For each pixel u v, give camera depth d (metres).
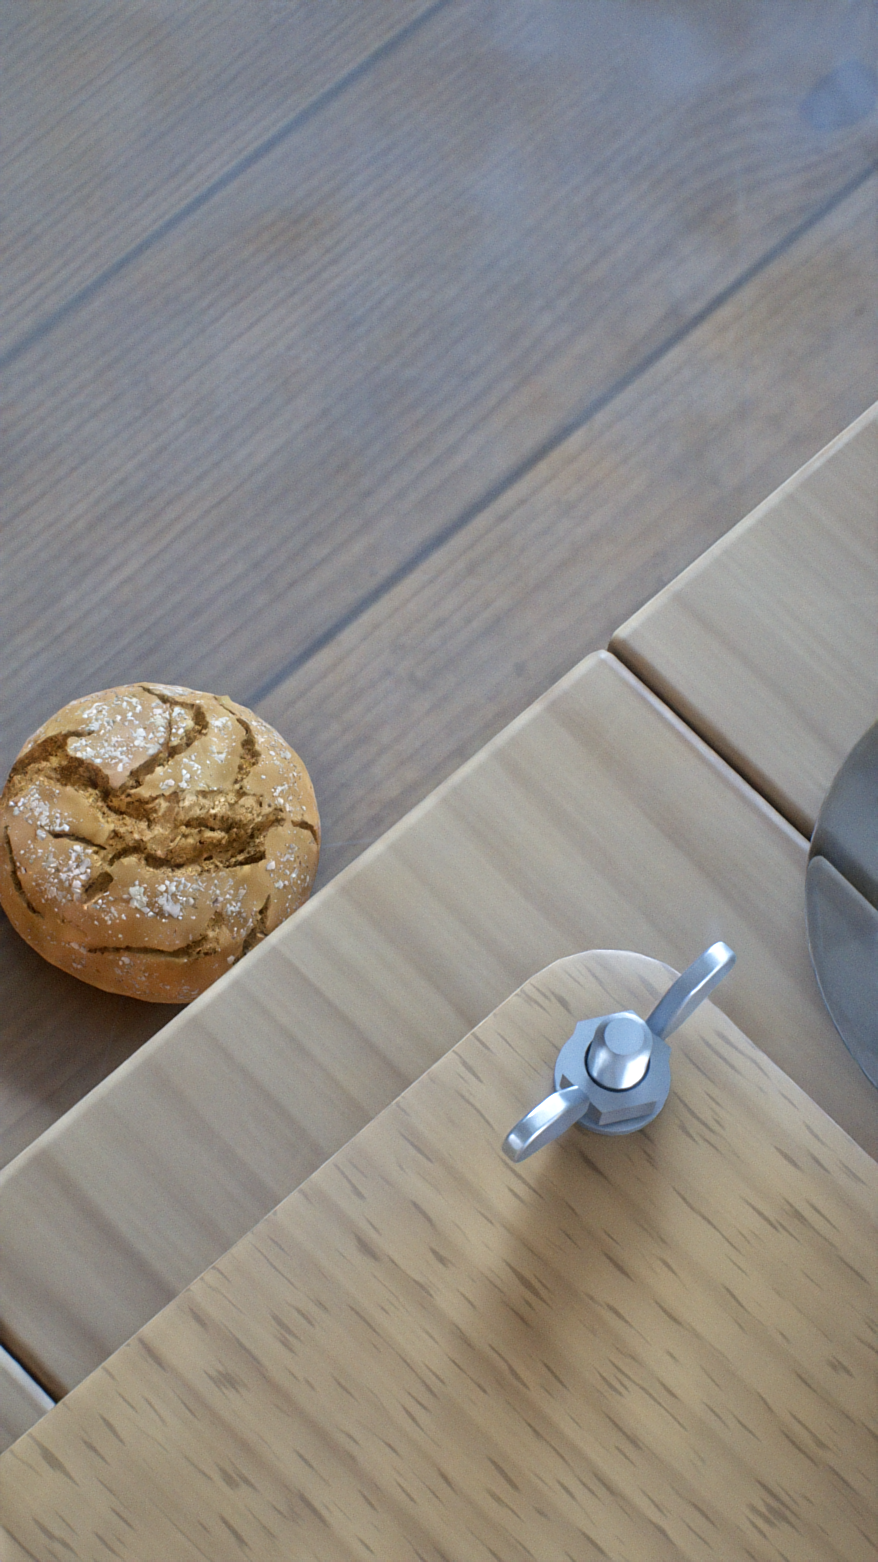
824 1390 0.425
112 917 1.225
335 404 1.336
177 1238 0.462
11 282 1.349
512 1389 0.425
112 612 1.310
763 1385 0.425
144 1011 1.264
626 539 1.322
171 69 1.378
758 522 0.494
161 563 1.316
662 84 1.379
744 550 0.493
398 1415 0.423
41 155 1.365
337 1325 0.427
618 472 1.330
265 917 1.235
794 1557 0.419
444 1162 0.433
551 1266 0.429
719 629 0.489
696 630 0.489
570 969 0.440
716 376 1.343
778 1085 0.436
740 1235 0.431
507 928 0.476
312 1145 0.466
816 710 0.486
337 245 1.356
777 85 1.380
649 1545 0.419
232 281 1.351
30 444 1.329
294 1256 0.429
